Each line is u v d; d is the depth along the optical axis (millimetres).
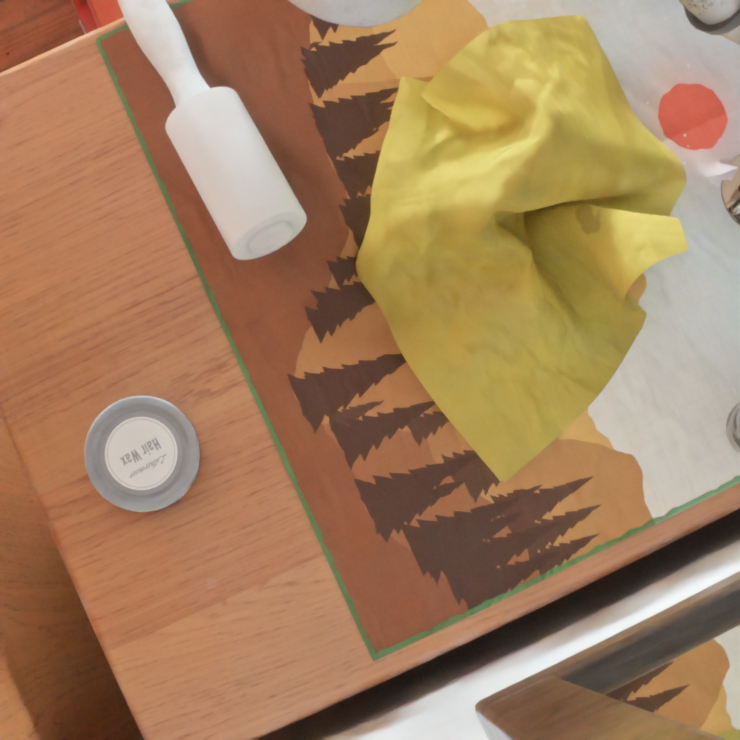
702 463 877
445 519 869
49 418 873
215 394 878
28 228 890
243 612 859
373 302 887
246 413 876
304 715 852
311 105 905
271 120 903
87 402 875
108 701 1125
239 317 884
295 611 859
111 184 896
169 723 848
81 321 882
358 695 1068
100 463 819
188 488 858
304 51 910
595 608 905
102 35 909
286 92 906
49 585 1110
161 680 851
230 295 886
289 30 912
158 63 881
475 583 863
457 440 876
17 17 1905
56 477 868
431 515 869
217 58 908
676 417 881
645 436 879
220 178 836
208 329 883
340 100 906
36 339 880
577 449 877
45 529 1204
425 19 915
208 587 860
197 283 887
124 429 822
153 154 898
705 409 882
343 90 907
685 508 873
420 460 874
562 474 874
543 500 872
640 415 880
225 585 861
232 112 851
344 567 863
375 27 914
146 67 906
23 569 1039
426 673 1000
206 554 863
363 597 861
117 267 888
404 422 877
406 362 882
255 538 865
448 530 868
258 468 872
